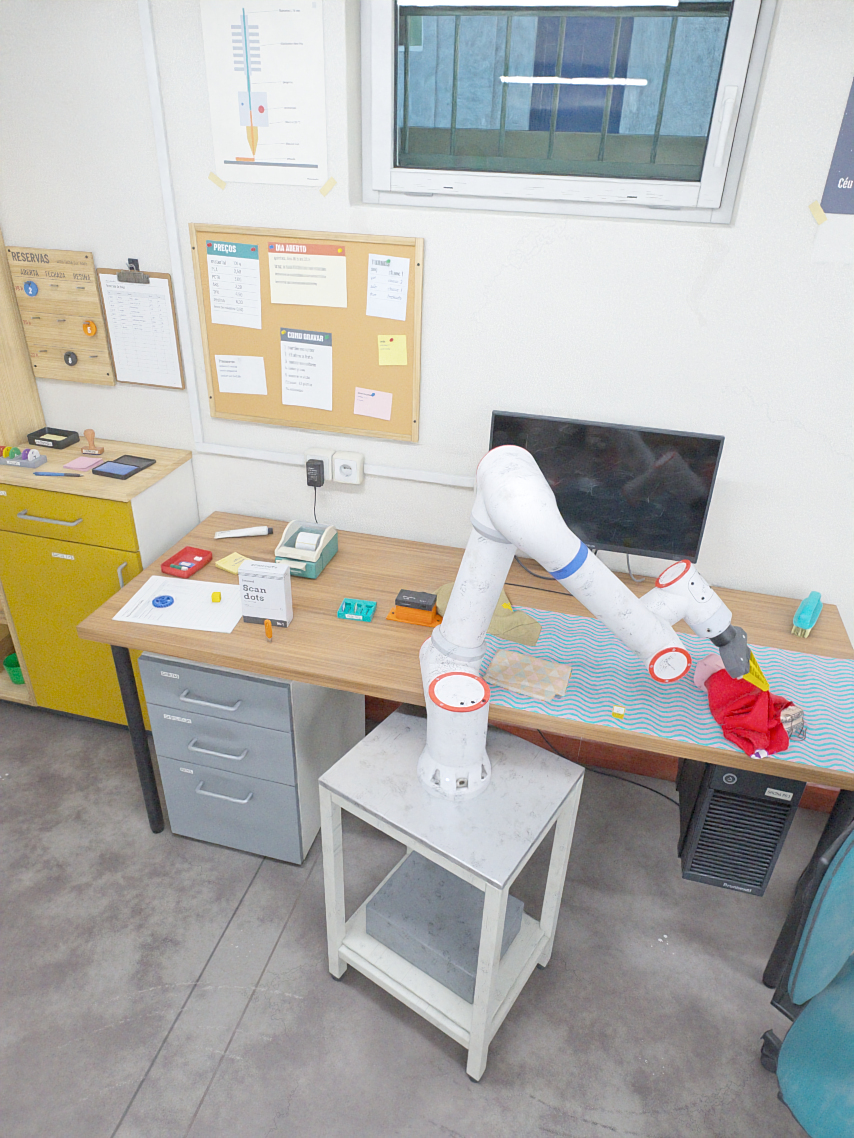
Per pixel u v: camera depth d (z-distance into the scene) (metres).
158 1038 1.695
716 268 1.712
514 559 2.144
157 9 1.750
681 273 1.735
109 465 2.145
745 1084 1.651
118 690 2.408
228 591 1.945
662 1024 1.758
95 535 2.120
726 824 1.636
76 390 2.309
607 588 1.295
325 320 1.990
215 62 1.770
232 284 2.006
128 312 2.121
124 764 2.415
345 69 1.713
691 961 1.895
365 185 1.912
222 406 2.192
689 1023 1.762
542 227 1.763
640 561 2.103
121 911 1.965
